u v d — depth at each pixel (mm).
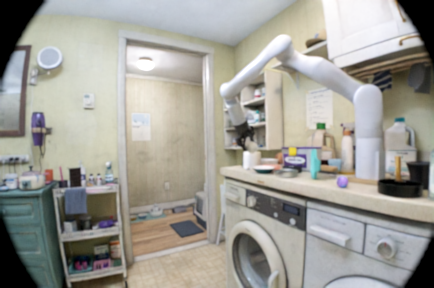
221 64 2156
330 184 677
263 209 941
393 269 458
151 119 3161
